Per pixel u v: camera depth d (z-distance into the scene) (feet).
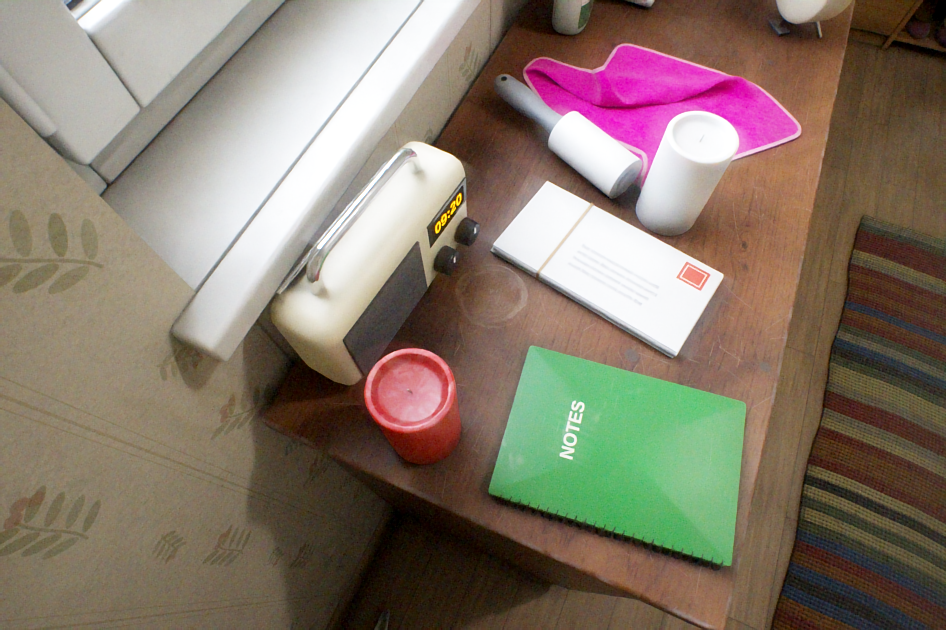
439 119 2.200
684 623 3.811
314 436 1.607
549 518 1.491
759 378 1.663
